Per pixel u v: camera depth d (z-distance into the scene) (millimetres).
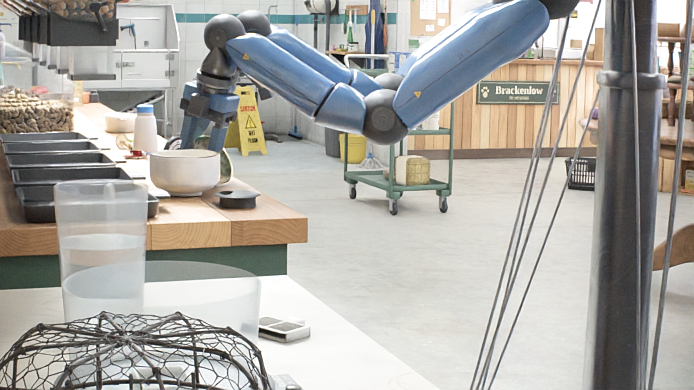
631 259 2033
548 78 10110
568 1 1791
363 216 6792
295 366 1136
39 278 1569
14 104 2726
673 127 4786
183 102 1953
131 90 11183
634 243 2028
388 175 7287
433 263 5459
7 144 2411
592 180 8684
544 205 7361
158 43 11172
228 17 1894
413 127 1879
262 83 1899
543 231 6391
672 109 4827
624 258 2034
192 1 11257
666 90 13444
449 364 3798
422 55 2167
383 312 4494
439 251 5759
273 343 1218
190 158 1821
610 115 2019
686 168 8219
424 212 6984
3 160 2324
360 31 9776
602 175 2061
